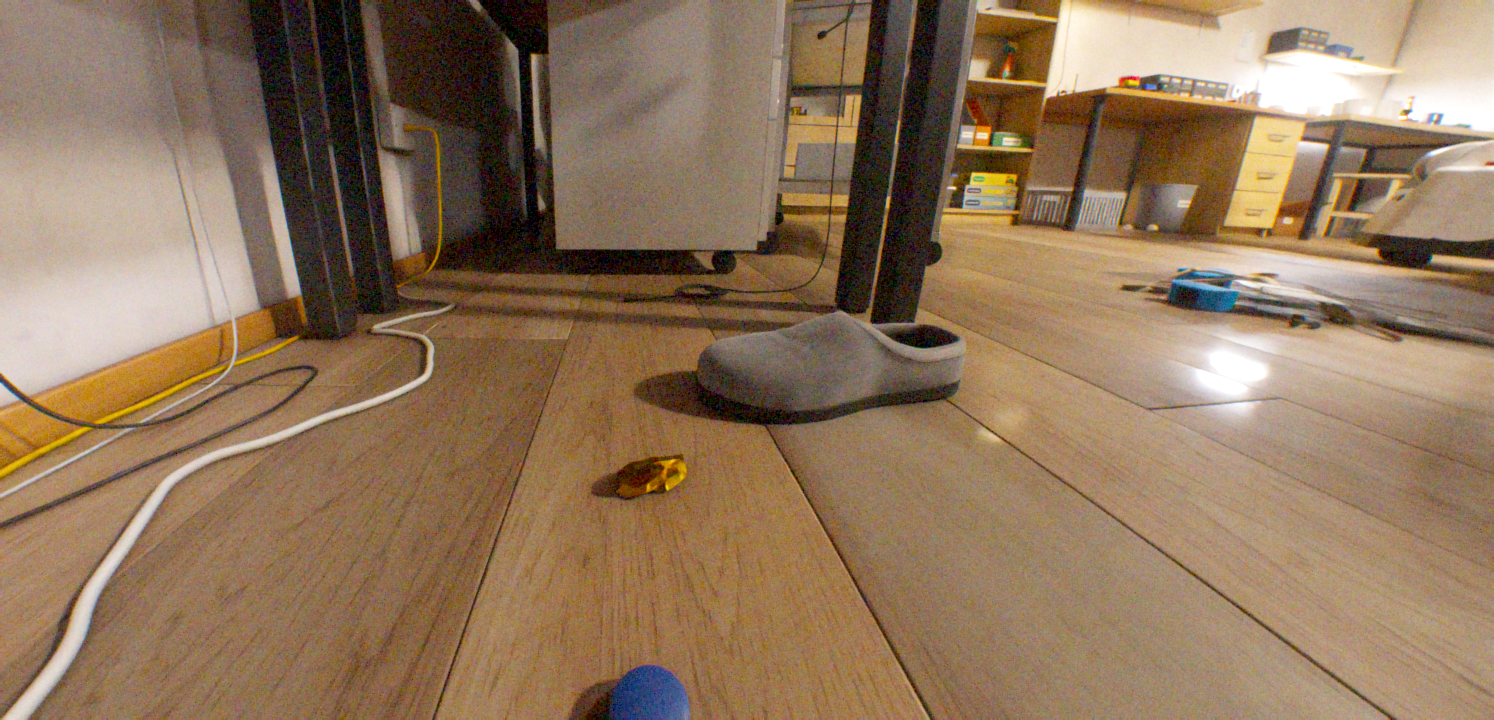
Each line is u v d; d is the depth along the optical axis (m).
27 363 0.267
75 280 0.298
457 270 0.887
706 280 0.825
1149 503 0.236
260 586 0.184
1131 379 0.403
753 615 0.180
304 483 0.254
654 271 0.904
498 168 1.444
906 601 0.185
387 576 0.194
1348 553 0.185
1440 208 1.105
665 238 0.825
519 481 0.264
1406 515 0.205
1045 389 0.386
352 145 0.521
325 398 0.358
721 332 0.539
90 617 0.157
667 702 0.138
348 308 0.501
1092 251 1.340
